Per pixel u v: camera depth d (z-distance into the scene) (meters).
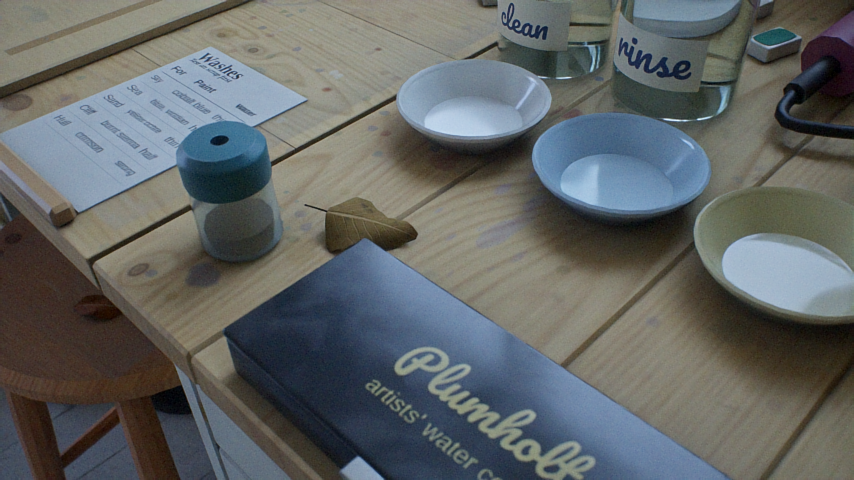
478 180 0.407
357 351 0.288
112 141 0.444
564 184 0.395
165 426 1.193
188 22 0.558
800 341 0.316
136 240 0.379
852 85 0.442
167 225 0.387
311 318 0.301
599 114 0.413
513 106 0.453
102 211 0.397
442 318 0.299
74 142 0.444
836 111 0.447
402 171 0.415
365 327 0.297
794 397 0.295
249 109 0.466
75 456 0.933
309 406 0.270
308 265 0.361
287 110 0.465
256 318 0.302
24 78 0.492
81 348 0.649
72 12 0.562
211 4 0.566
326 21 0.557
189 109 0.468
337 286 0.314
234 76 0.497
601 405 0.266
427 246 0.368
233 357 0.304
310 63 0.510
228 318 0.337
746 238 0.359
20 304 0.691
